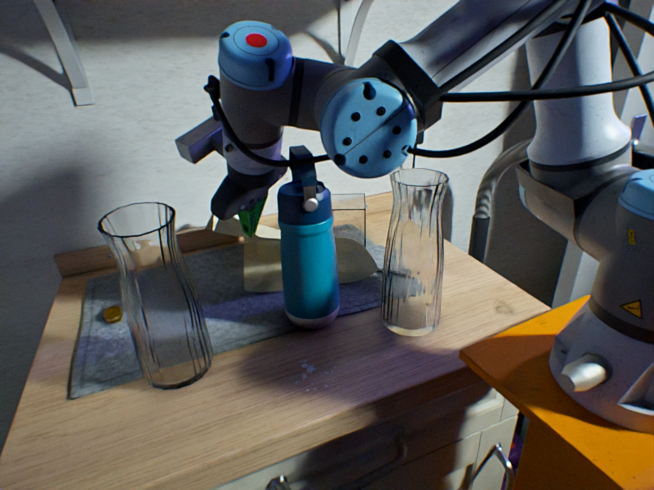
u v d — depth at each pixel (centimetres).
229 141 41.2
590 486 42.1
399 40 77.8
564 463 44.4
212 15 64.5
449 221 101.7
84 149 65.3
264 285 64.4
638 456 34.3
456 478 65.8
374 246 73.5
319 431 43.0
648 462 33.8
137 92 64.9
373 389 45.7
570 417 37.8
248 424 42.2
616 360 36.1
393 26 76.2
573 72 36.4
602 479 33.3
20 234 66.8
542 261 122.6
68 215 68.3
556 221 43.1
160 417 43.5
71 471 38.5
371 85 25.4
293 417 42.8
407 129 26.3
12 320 71.8
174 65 65.3
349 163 26.9
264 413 43.4
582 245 40.0
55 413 44.6
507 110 94.4
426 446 57.8
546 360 44.3
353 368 48.6
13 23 56.2
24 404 45.9
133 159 68.6
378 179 88.6
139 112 66.1
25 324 72.9
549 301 132.6
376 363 49.2
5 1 55.1
